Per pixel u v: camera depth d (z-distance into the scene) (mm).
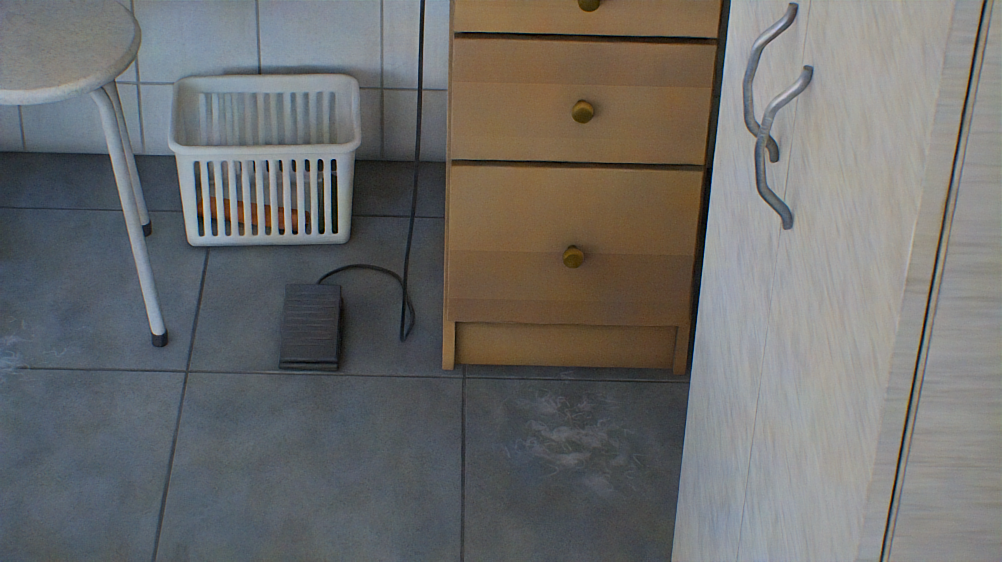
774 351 1914
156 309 3206
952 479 1471
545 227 3038
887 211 1431
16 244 3439
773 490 1902
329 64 3555
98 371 3189
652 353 3217
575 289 3102
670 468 3053
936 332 1396
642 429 3119
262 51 3539
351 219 3522
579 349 3212
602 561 2897
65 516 2937
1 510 2943
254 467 3028
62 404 3126
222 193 3378
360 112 3610
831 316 1632
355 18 3504
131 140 3641
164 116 3613
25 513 2939
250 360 3220
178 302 3329
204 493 2982
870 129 1495
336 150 3331
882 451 1458
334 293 3264
